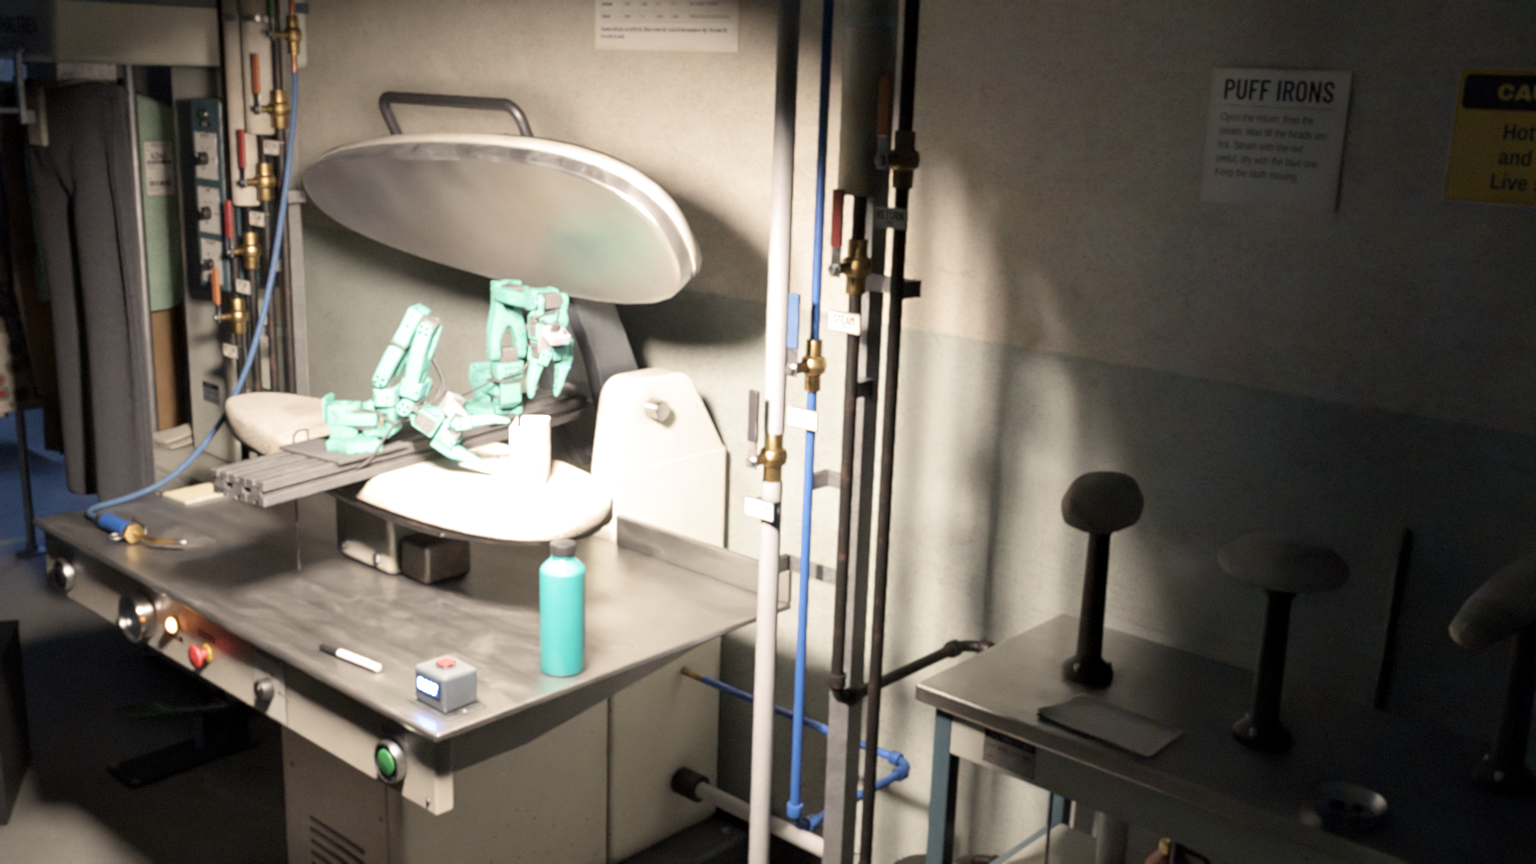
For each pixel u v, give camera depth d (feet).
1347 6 6.886
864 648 7.784
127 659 13.502
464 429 7.893
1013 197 8.268
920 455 8.998
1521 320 6.591
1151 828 6.570
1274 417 7.439
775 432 7.518
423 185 8.789
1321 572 6.325
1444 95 6.661
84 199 11.051
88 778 11.284
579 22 10.450
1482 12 6.502
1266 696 6.655
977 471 8.729
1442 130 6.690
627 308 10.580
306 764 9.002
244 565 8.603
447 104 8.436
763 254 9.611
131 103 13.011
